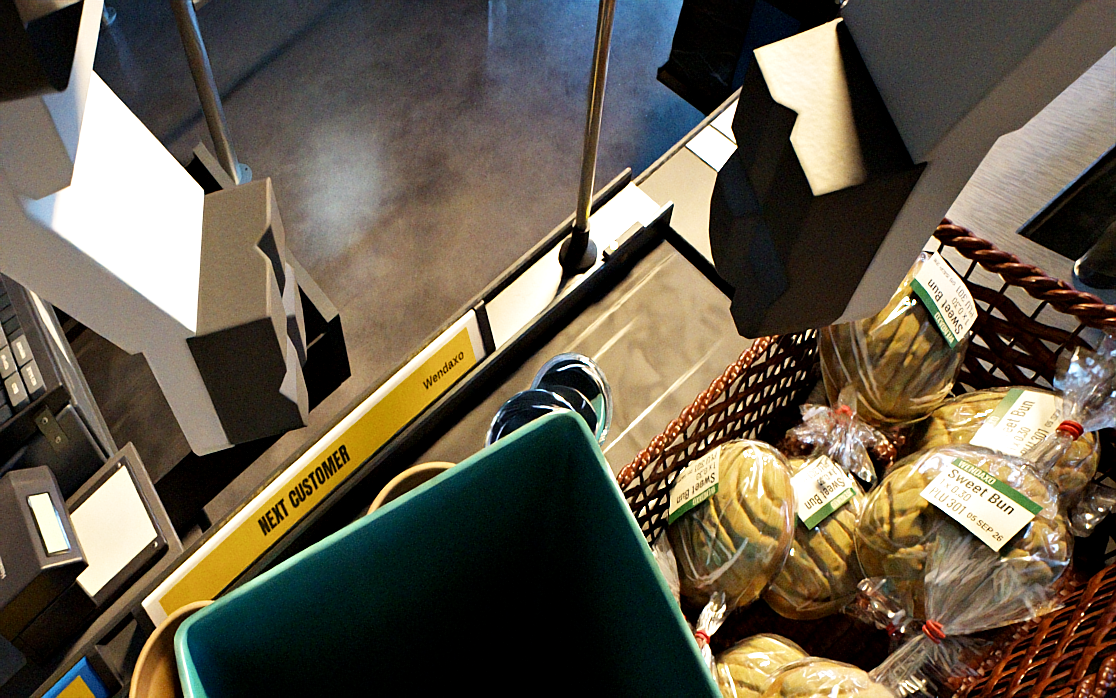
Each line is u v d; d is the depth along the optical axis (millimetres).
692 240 630
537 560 361
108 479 685
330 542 285
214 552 587
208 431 78
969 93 51
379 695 402
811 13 880
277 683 350
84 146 59
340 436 592
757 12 1226
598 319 625
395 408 603
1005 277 455
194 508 857
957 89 52
